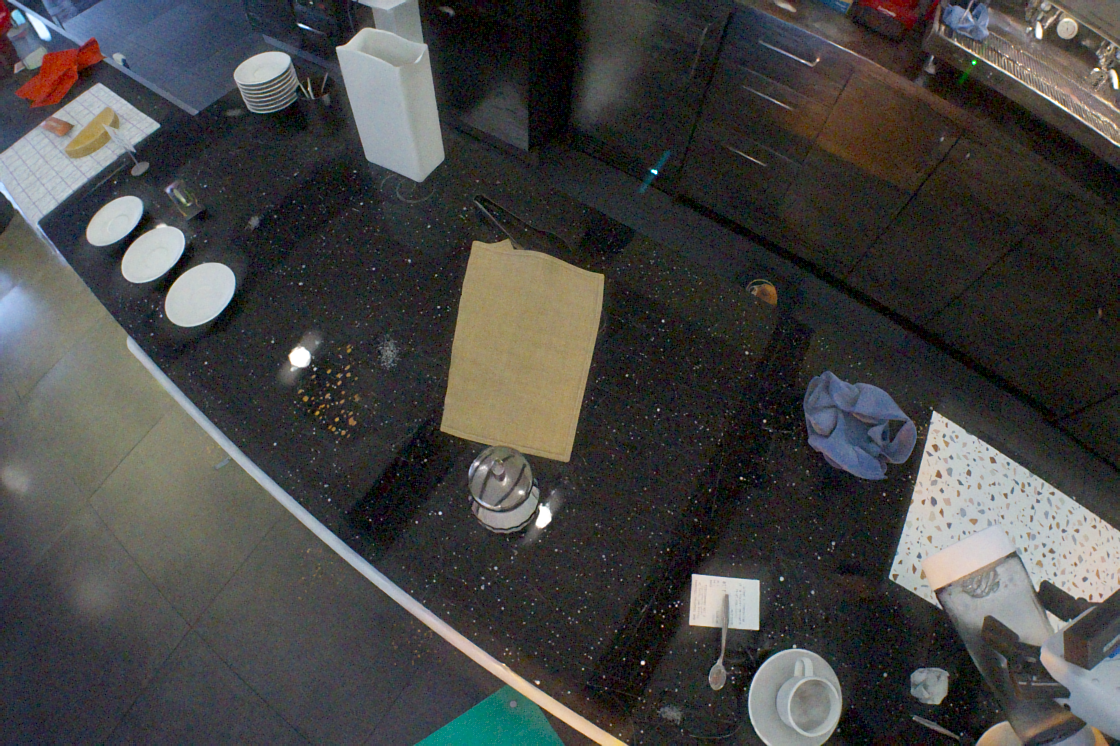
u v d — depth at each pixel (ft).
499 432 2.048
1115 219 3.628
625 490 1.987
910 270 5.530
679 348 2.338
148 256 2.297
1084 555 1.956
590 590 1.787
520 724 3.841
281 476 1.869
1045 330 4.922
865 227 5.491
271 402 2.015
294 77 2.914
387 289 2.350
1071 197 3.836
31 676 3.312
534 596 1.758
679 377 2.263
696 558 1.876
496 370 2.185
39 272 5.543
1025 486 2.124
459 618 1.694
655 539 1.901
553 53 5.849
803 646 1.733
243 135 2.821
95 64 3.201
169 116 2.886
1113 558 1.952
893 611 1.813
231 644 3.880
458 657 4.104
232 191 2.583
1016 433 5.738
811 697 1.591
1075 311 4.535
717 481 2.038
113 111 2.744
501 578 1.779
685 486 2.016
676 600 1.792
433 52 6.207
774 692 1.625
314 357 2.139
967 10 3.633
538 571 1.804
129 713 3.390
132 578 3.996
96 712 3.319
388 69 2.134
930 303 5.675
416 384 2.126
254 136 2.821
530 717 3.878
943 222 4.865
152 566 4.089
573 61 6.105
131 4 9.403
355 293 2.323
